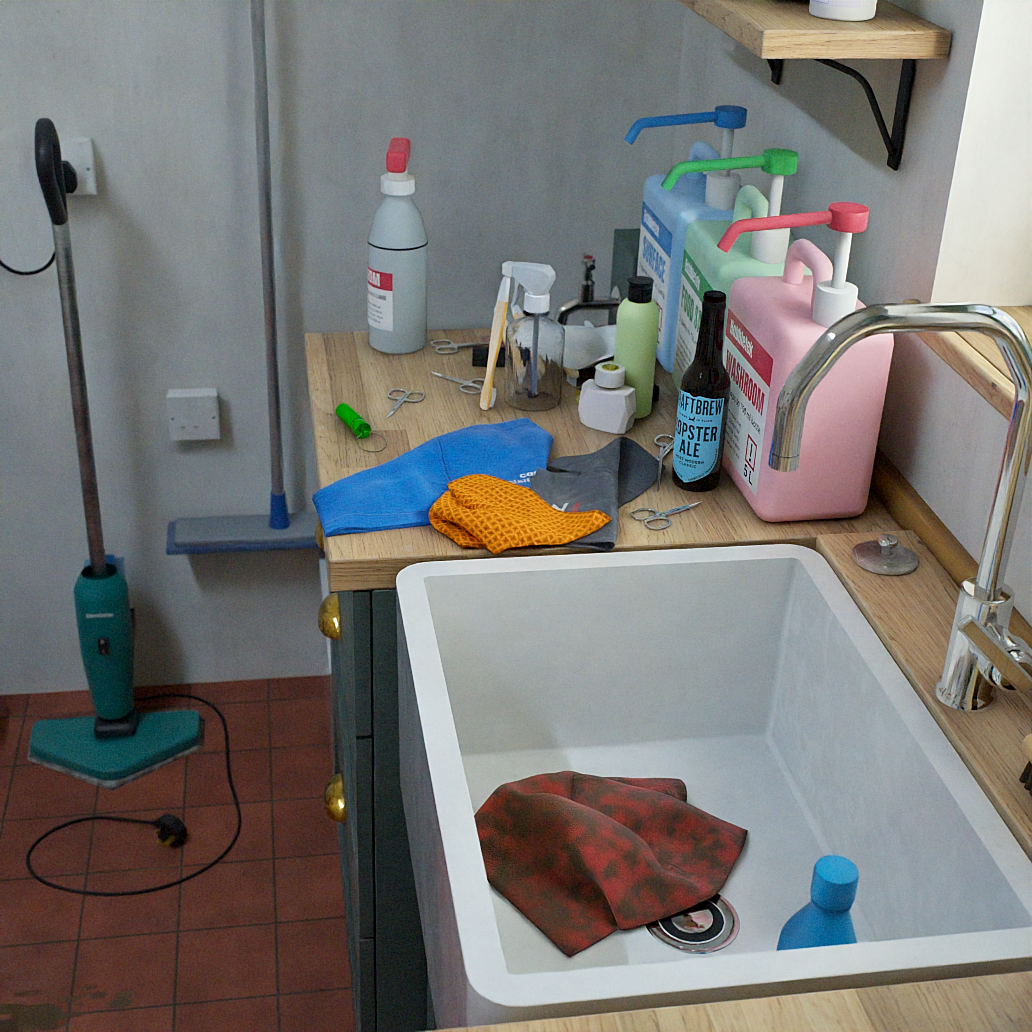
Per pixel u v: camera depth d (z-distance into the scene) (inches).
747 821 60.91
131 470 105.53
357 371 77.17
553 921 55.18
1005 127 59.64
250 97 94.67
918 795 51.05
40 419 102.64
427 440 70.28
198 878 95.90
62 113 93.30
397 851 68.04
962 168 60.18
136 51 92.26
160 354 101.80
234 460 106.43
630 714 64.25
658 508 65.13
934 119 61.70
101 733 105.77
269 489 107.97
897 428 66.72
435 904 49.55
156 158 95.53
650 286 70.61
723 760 64.40
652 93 98.68
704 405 64.47
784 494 63.22
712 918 55.77
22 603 109.15
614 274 95.25
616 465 66.16
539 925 54.99
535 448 68.13
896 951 42.23
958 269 62.31
